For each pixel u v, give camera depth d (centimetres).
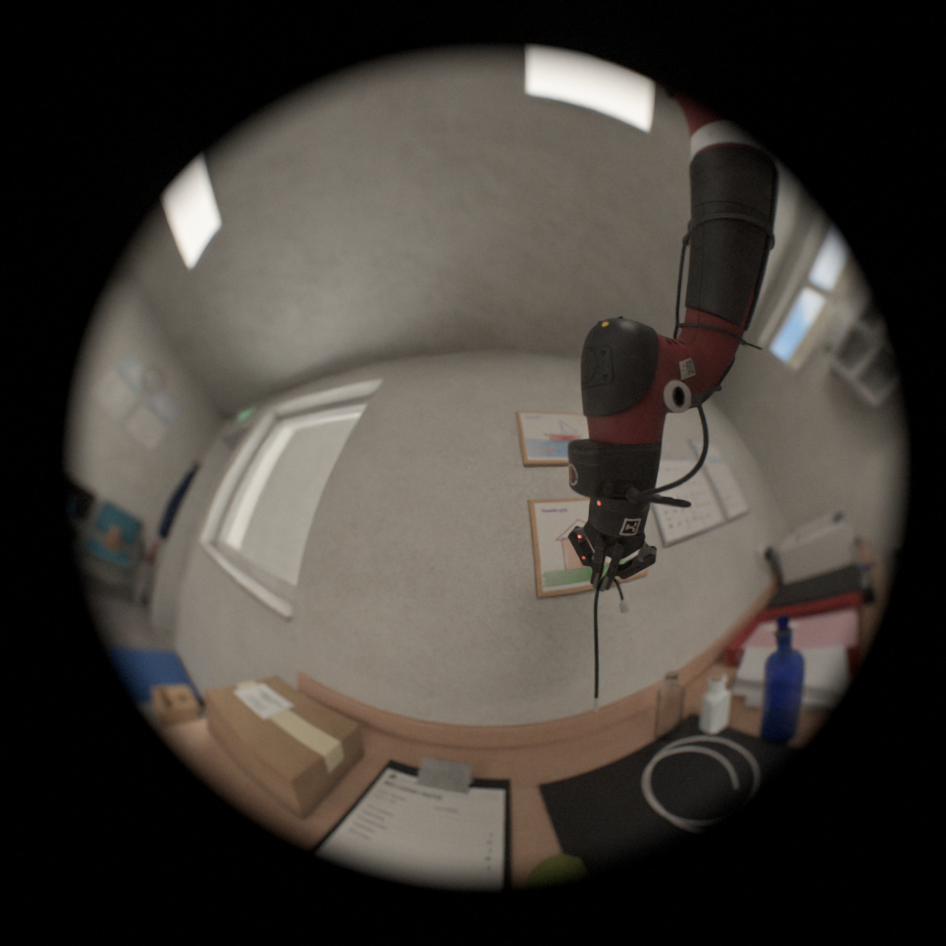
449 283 69.7
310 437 137.2
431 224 41.8
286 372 93.3
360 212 27.4
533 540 41.9
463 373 87.3
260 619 22.3
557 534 42.3
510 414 68.6
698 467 9.8
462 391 77.8
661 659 20.7
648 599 31.3
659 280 49.4
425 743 12.5
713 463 53.5
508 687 23.5
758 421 54.2
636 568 17.2
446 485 52.0
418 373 89.8
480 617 33.3
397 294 71.0
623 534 16.2
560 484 51.7
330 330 78.9
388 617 32.1
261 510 80.8
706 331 8.8
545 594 34.7
